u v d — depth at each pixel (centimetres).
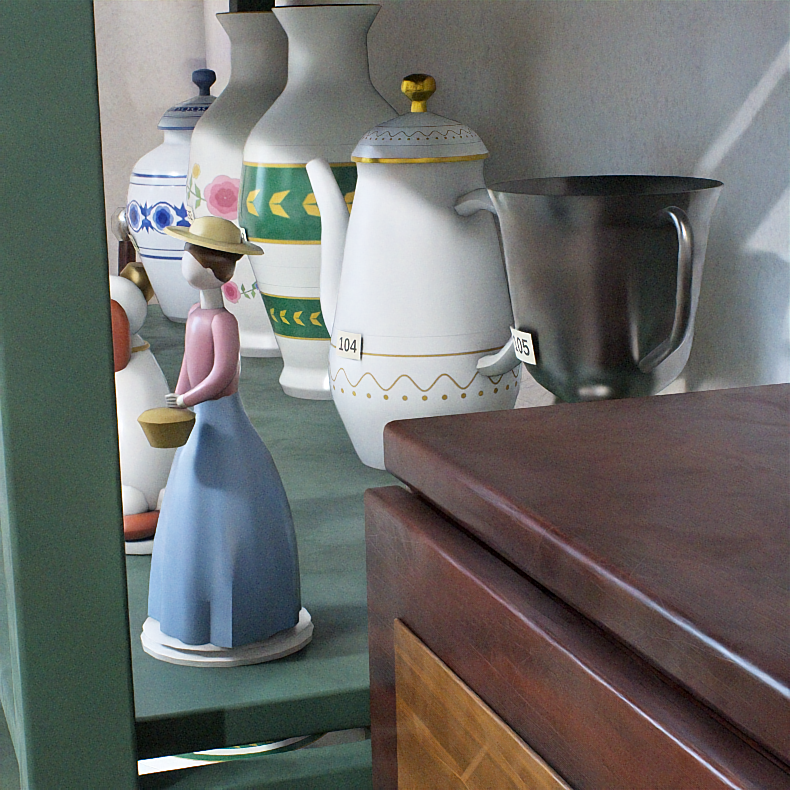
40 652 60.5
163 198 155.8
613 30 106.3
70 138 57.5
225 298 142.8
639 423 53.3
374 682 55.0
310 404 123.5
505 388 102.6
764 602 36.2
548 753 41.1
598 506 44.0
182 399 70.9
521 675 42.3
